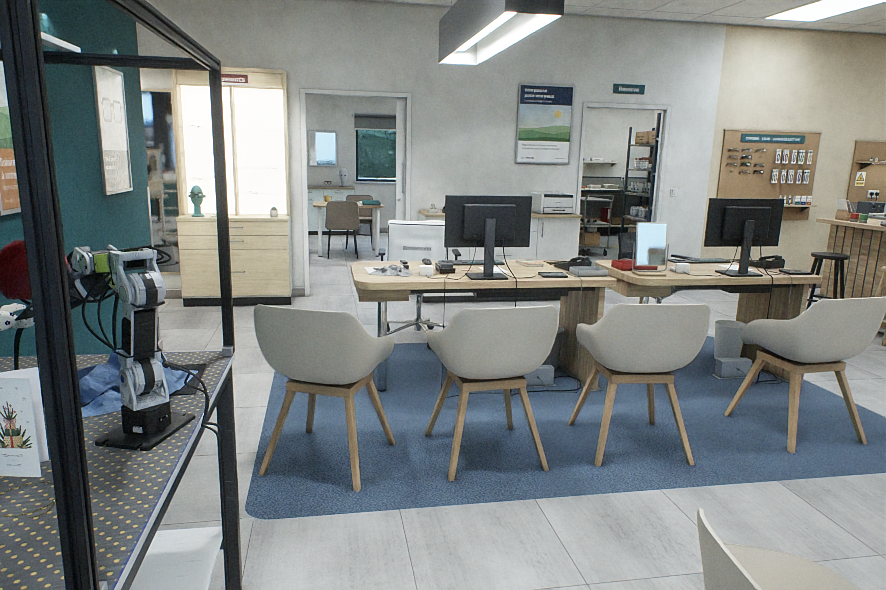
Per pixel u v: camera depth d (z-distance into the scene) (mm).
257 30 5973
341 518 2594
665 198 7075
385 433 3231
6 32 674
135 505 1123
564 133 6700
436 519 2603
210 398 1614
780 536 2545
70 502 801
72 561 814
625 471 3041
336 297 6571
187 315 5719
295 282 6545
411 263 4299
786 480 2995
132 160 4064
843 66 7113
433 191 6596
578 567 2319
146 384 1372
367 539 2457
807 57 7013
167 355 1944
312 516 2604
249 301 6136
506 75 6473
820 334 3179
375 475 2947
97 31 3473
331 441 3284
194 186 5853
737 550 1328
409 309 6132
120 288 1306
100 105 3465
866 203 7244
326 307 6135
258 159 6190
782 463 3163
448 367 2918
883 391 4208
